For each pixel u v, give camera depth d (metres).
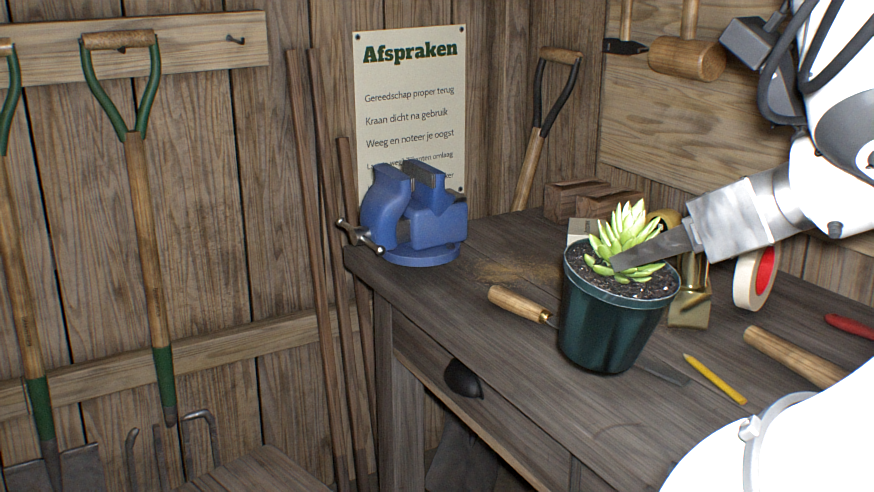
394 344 1.490
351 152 1.910
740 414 0.981
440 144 2.022
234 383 1.943
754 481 0.239
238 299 1.882
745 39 0.658
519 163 2.073
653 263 0.854
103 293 1.725
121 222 1.699
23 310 1.534
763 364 1.091
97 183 1.651
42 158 1.587
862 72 0.502
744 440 0.254
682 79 1.416
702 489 0.256
